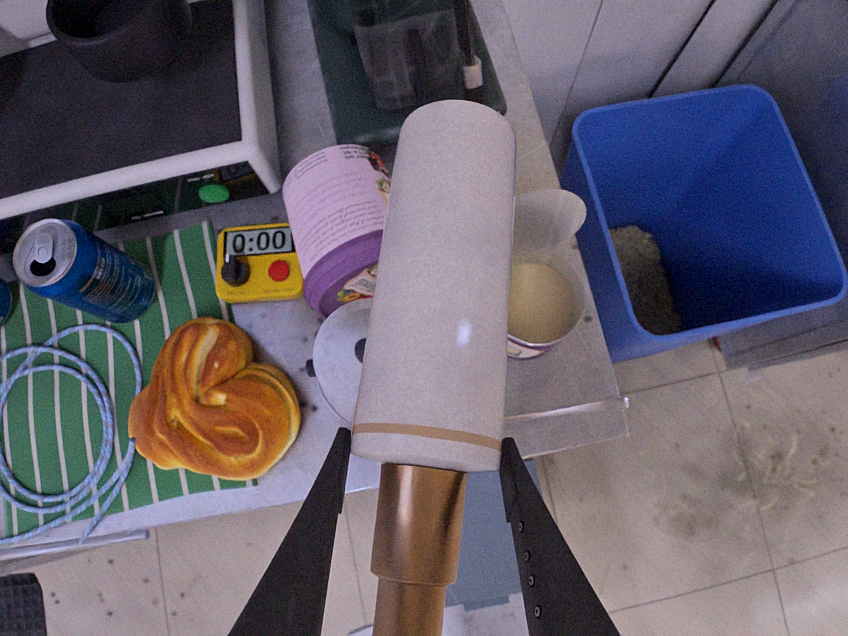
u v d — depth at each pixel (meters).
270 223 0.495
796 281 0.793
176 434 0.406
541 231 0.372
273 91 0.530
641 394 1.277
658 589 1.171
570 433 0.437
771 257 0.841
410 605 0.160
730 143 0.882
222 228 0.497
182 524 1.263
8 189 0.410
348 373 0.308
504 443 0.188
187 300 0.481
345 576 1.216
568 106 1.010
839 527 1.174
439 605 0.164
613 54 0.874
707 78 0.989
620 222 1.227
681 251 1.120
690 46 0.882
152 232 0.501
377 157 0.431
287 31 0.547
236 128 0.409
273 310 0.475
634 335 0.730
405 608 0.160
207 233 0.495
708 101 0.793
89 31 0.361
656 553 1.190
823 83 0.723
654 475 1.231
